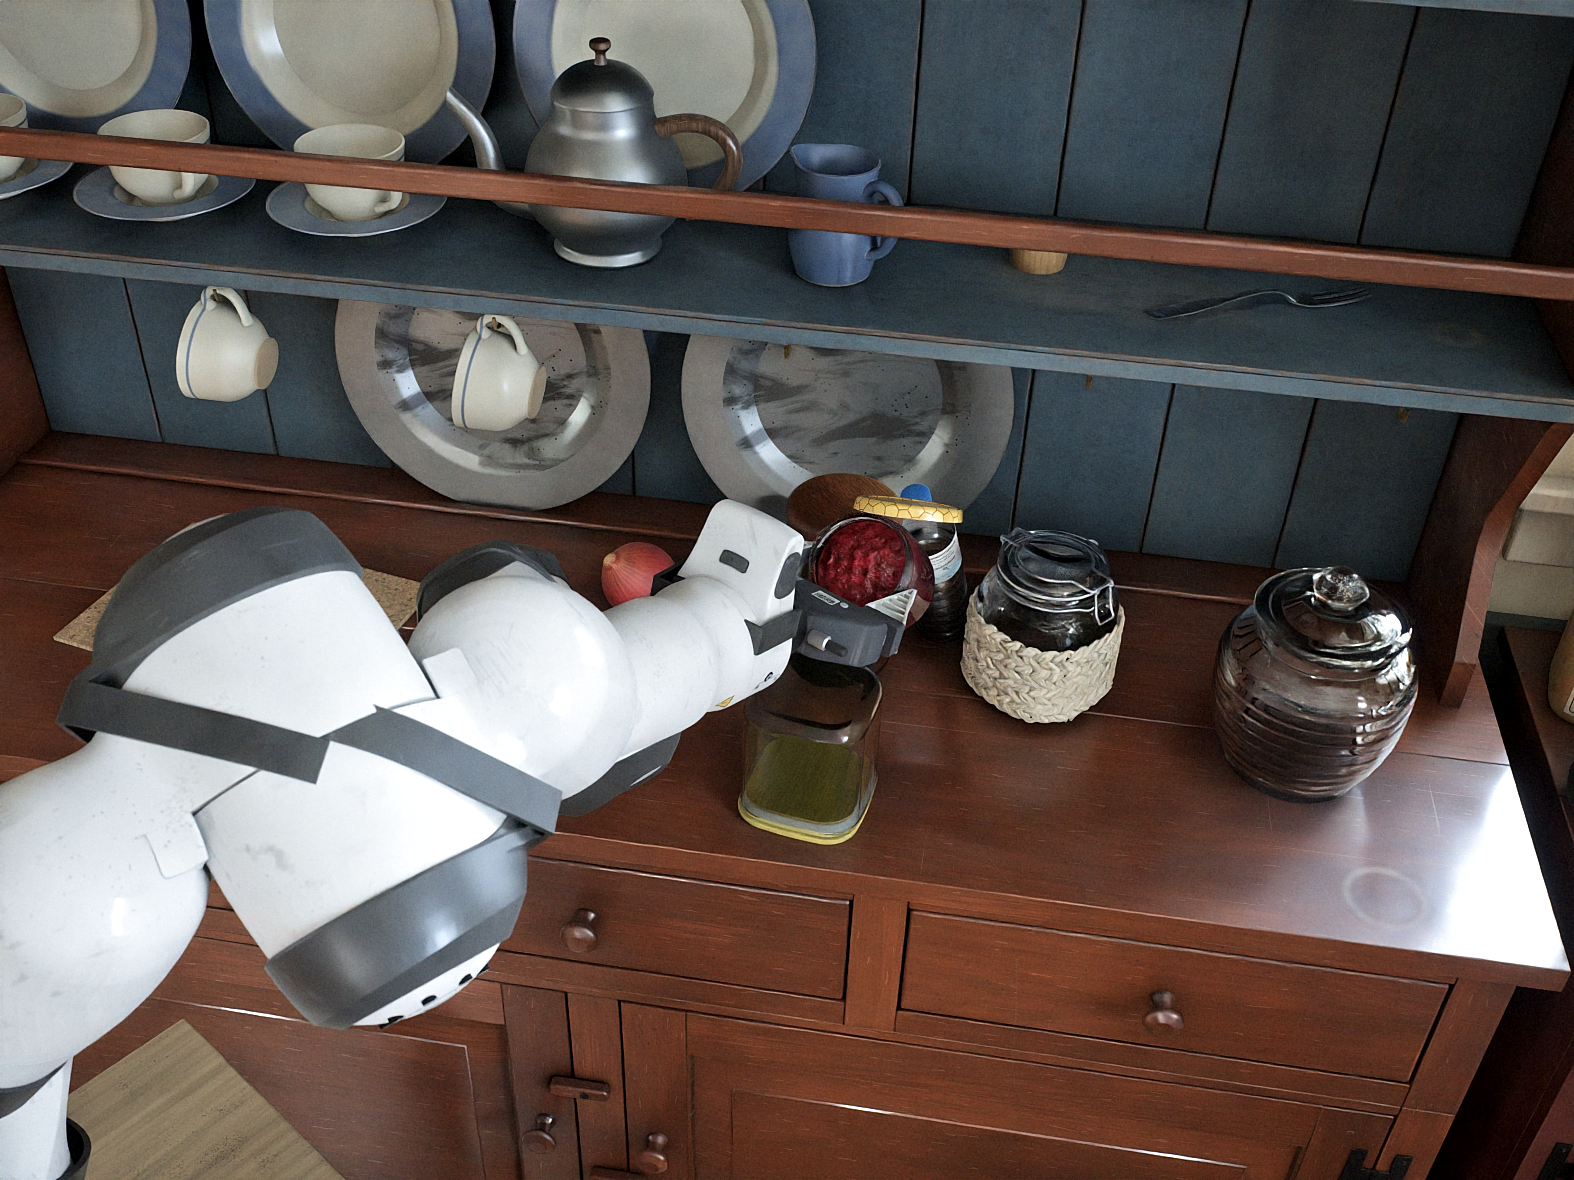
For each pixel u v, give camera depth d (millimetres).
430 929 606
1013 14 1312
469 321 1558
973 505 1603
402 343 1577
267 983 1501
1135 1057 1363
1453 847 1288
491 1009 1468
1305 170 1349
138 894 600
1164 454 1533
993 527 1615
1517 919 1227
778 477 1576
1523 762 1548
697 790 1317
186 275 1297
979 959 1320
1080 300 1277
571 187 1199
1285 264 1144
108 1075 1174
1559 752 1443
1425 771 1359
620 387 1550
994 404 1498
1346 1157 1396
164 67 1422
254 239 1327
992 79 1347
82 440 1724
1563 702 1466
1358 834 1297
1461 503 1430
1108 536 1599
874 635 1092
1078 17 1305
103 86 1457
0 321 1628
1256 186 1364
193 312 1353
